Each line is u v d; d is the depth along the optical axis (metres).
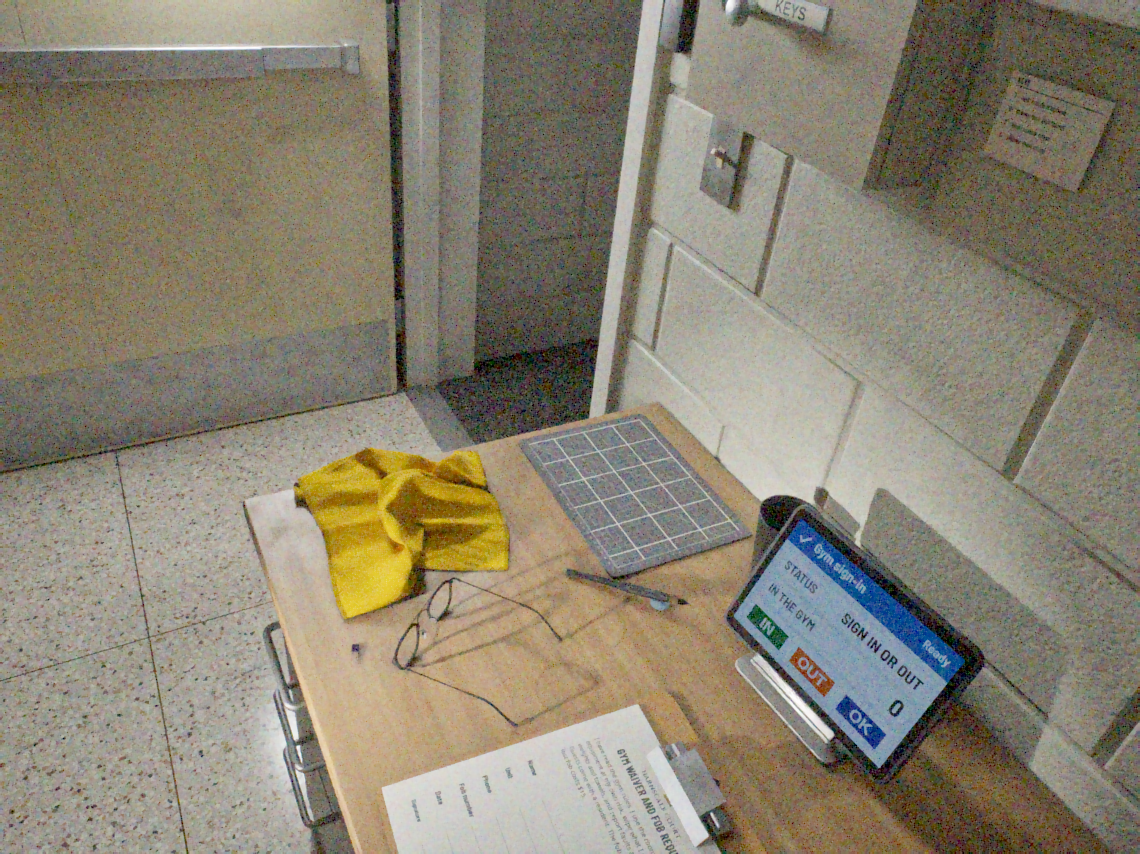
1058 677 0.851
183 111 1.913
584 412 2.666
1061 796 0.877
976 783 0.880
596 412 1.580
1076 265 0.750
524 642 0.965
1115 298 0.727
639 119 1.266
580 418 2.637
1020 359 0.817
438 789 0.805
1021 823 0.849
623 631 0.994
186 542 2.039
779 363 1.122
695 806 0.805
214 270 2.143
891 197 0.915
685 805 0.810
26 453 2.159
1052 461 0.809
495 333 2.803
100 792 1.527
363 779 0.811
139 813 1.504
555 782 0.824
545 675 0.931
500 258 2.652
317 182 2.150
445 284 2.528
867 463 1.020
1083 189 0.731
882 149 0.813
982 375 0.857
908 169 0.844
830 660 0.902
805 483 1.126
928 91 0.798
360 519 1.082
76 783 1.535
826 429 1.070
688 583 1.069
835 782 0.863
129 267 2.038
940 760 0.898
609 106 2.547
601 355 1.518
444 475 1.151
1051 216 0.761
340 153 2.139
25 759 1.561
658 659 0.966
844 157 0.839
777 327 1.111
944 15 0.755
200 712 1.677
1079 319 0.760
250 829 1.503
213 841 1.479
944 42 0.773
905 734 0.836
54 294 1.988
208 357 2.260
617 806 0.811
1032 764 0.900
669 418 1.363
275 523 1.076
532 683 0.921
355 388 2.544
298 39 1.949
